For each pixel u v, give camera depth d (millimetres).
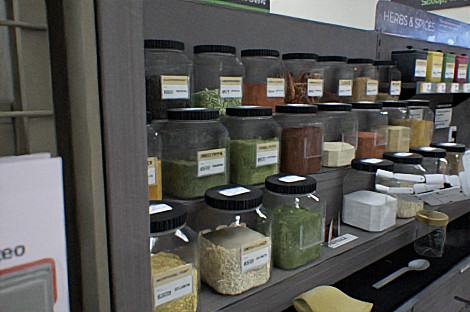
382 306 727
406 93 1539
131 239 375
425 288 805
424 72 1495
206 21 977
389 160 978
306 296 702
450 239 1048
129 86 352
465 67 1745
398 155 1050
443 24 1916
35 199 229
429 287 817
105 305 371
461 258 940
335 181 984
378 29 1482
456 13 5735
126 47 345
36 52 338
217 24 1000
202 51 880
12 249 227
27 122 345
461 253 961
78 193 380
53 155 359
